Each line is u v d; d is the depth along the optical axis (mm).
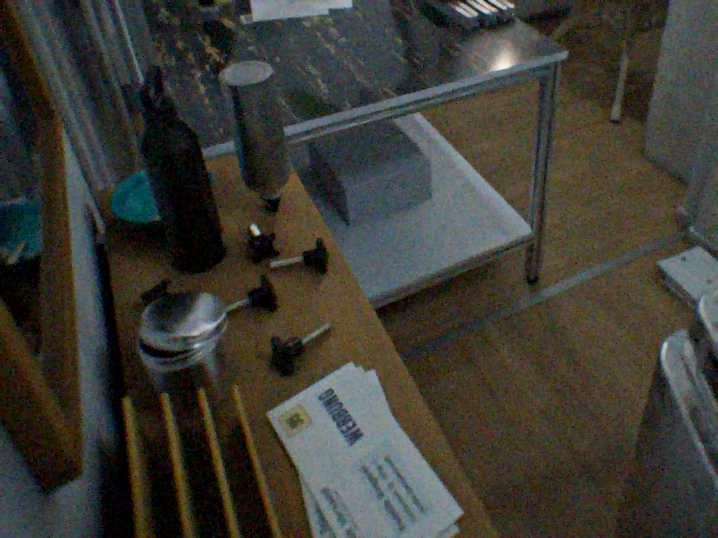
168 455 681
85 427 611
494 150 2779
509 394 1787
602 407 1752
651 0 2983
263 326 831
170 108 797
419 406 733
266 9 1915
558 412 1741
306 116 1407
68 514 502
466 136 2874
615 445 1663
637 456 936
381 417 717
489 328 1975
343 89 1508
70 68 1095
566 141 2832
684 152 2523
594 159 2715
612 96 3161
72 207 894
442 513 632
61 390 499
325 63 1621
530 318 2006
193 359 681
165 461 676
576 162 2698
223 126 1376
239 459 676
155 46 1708
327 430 706
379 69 1592
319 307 855
